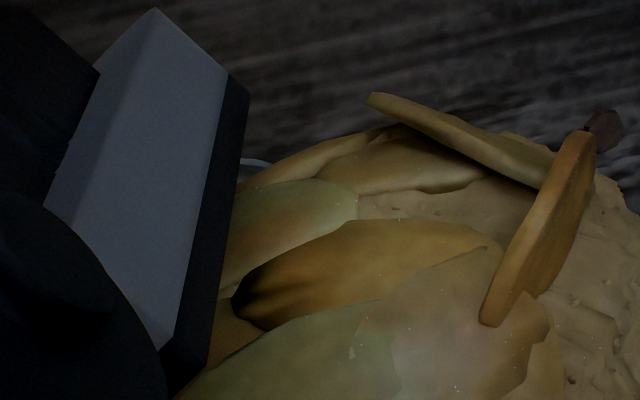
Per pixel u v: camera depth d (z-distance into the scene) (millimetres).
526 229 83
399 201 91
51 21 220
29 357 53
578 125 263
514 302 84
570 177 85
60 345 55
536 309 84
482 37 250
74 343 56
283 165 98
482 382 83
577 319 87
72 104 87
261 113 238
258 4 232
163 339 65
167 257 70
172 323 66
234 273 90
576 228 91
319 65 239
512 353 83
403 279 86
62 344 55
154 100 83
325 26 238
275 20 234
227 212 79
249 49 234
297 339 85
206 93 90
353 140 98
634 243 93
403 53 245
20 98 84
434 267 85
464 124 96
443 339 83
